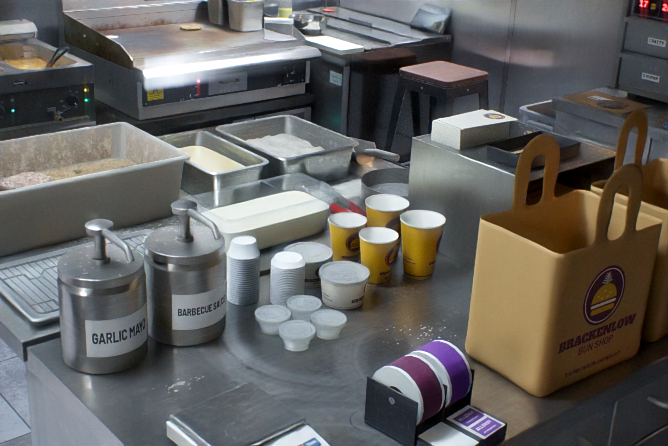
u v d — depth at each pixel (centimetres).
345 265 187.1
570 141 201.7
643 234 158.3
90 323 152.2
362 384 157.1
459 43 467.1
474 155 197.7
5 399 306.1
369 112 448.7
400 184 245.6
